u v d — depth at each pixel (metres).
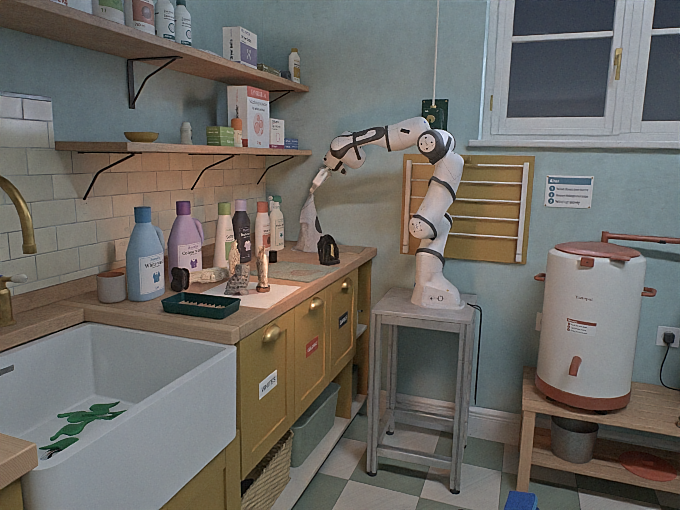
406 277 2.498
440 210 2.014
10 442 0.775
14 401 1.239
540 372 2.036
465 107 2.276
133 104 1.744
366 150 2.466
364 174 2.489
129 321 1.405
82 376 1.431
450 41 2.254
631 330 1.852
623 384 1.885
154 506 1.028
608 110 2.215
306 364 1.810
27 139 1.389
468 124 2.283
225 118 2.298
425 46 2.294
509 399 2.417
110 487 0.905
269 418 1.562
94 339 1.443
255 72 2.025
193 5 2.023
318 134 2.539
